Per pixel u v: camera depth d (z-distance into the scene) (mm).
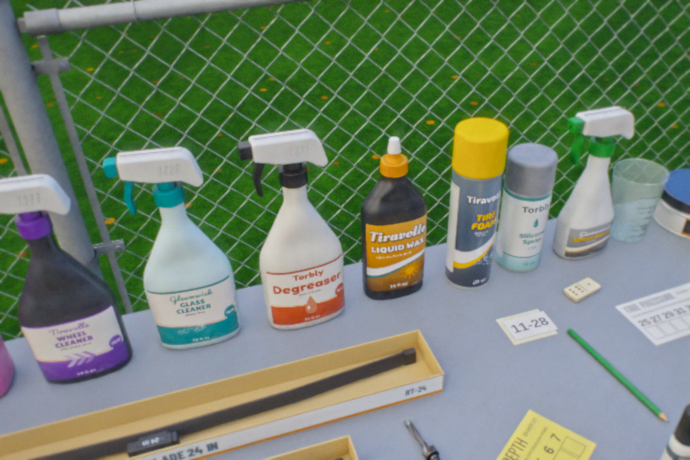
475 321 832
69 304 706
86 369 758
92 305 718
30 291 692
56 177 1212
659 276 891
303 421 692
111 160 667
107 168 662
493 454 670
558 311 841
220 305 780
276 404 718
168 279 741
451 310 850
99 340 743
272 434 688
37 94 1131
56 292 697
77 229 1288
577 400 723
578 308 845
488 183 782
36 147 1165
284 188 730
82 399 749
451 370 765
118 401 745
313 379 759
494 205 808
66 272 692
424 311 850
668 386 734
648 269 904
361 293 884
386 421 708
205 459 677
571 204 890
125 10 1099
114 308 743
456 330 819
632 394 727
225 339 814
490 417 708
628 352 779
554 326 817
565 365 765
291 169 712
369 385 748
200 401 732
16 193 630
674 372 751
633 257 927
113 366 772
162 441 668
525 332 810
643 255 930
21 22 1071
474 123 783
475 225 818
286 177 713
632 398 722
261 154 687
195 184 694
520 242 879
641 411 707
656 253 933
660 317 825
